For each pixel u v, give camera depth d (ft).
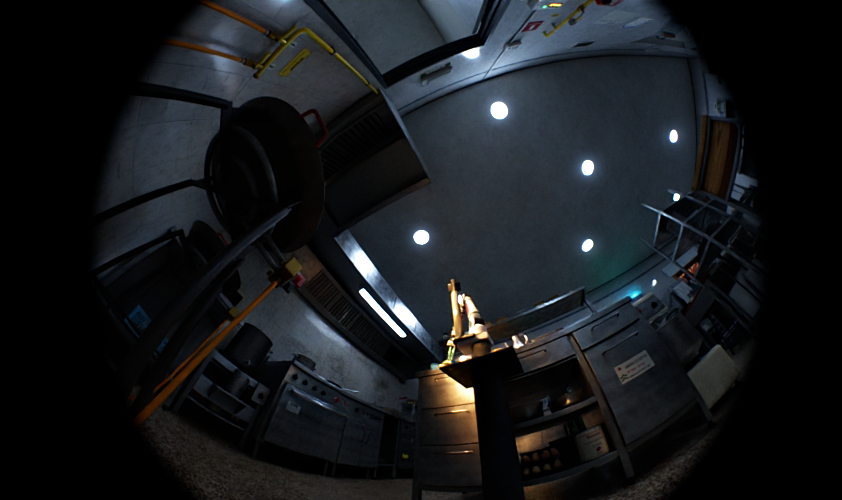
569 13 1.486
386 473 5.342
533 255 10.825
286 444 2.345
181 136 0.854
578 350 2.499
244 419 2.131
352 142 4.759
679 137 4.871
